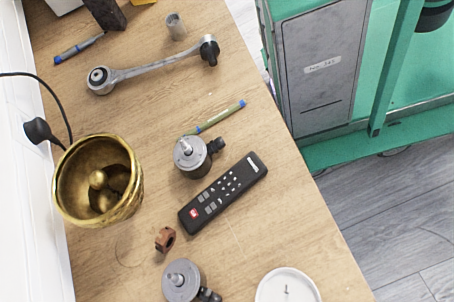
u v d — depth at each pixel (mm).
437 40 1266
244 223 598
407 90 1228
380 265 1266
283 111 1098
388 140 1257
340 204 1365
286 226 581
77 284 629
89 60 804
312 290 539
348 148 1278
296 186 600
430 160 1350
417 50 1270
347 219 1341
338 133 1282
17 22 770
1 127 587
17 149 579
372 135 1180
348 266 541
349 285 532
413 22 775
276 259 567
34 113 674
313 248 560
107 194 617
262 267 568
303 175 604
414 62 1257
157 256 613
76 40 833
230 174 613
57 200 534
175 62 749
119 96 751
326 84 991
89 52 812
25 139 611
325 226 568
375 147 1259
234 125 667
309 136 1240
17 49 718
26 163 585
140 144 699
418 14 759
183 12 791
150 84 744
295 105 1047
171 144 683
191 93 714
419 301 1208
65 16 867
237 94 688
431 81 1221
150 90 739
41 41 856
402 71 1255
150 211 645
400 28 786
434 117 1251
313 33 818
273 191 606
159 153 682
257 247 580
